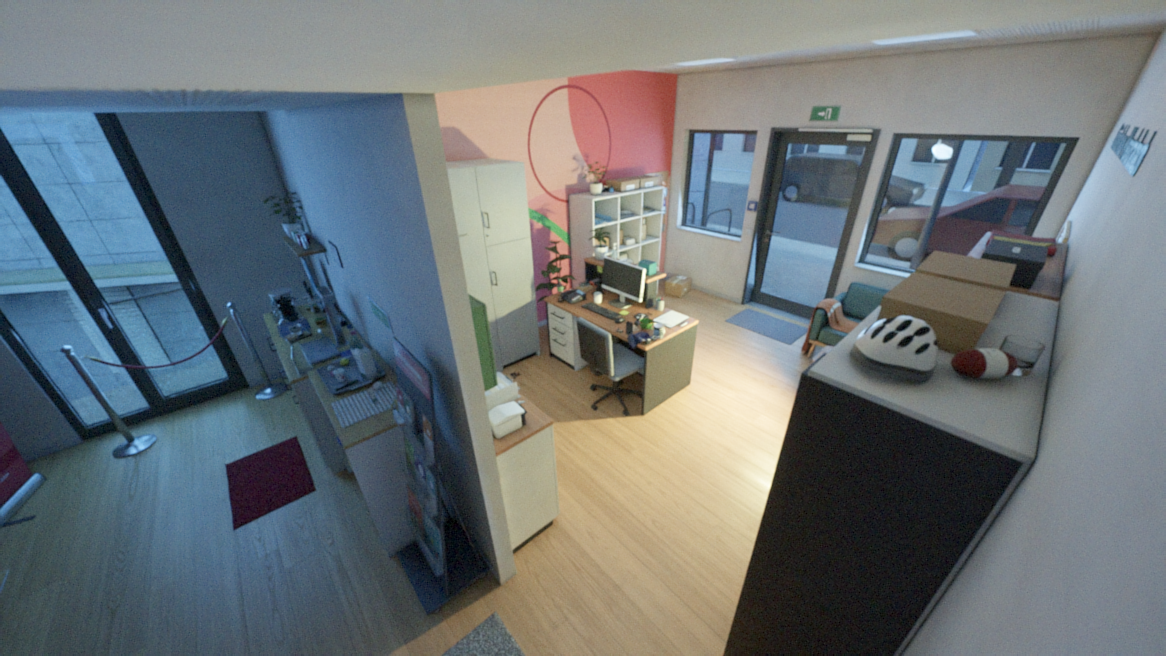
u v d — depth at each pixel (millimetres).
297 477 3117
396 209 1593
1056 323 1426
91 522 2772
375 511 2353
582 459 3263
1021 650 506
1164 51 2040
